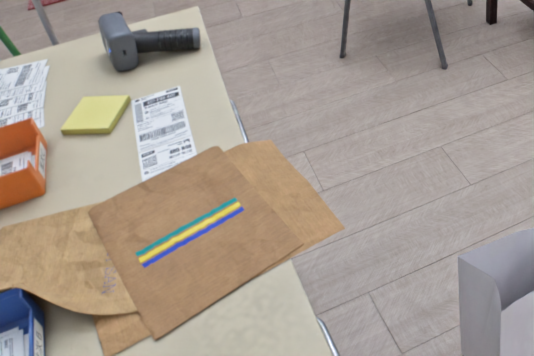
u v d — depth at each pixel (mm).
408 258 1512
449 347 1315
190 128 749
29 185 616
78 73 833
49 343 488
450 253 1534
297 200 660
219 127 754
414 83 2119
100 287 540
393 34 2375
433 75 2163
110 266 562
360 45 2300
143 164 689
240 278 568
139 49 845
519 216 1650
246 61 2179
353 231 1570
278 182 682
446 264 1505
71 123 725
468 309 1152
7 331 487
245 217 633
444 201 1679
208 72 851
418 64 2215
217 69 859
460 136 1905
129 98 782
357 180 1723
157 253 581
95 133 725
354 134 1884
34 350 459
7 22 2349
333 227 633
